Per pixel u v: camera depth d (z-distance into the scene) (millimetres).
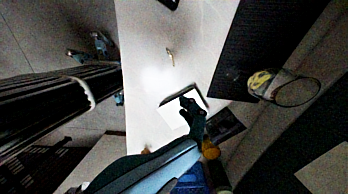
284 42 337
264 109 447
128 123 508
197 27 324
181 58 363
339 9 311
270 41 336
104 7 1052
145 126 514
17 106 450
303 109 341
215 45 344
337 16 317
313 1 296
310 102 330
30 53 1272
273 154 403
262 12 303
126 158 80
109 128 1765
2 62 1331
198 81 399
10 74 1390
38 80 554
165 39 339
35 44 1228
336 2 305
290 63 367
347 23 302
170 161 83
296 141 349
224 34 331
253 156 467
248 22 312
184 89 416
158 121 498
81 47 1215
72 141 1909
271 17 311
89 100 691
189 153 88
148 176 74
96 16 1085
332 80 302
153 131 529
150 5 305
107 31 1134
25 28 1169
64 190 1136
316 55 337
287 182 362
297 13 305
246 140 509
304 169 328
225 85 400
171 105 403
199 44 343
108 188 68
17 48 1256
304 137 335
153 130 525
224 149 571
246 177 500
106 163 1366
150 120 496
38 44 1226
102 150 1498
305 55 357
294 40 332
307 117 338
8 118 415
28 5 1087
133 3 305
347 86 285
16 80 551
